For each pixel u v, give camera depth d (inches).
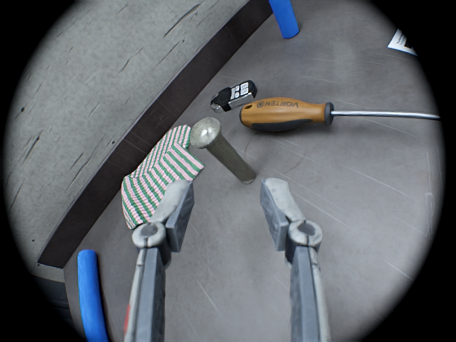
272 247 6.00
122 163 11.69
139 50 11.24
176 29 11.94
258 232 6.46
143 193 10.07
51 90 9.32
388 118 5.88
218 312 5.83
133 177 11.76
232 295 5.89
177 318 6.37
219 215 7.56
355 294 4.33
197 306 6.25
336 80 7.68
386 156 5.43
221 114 10.53
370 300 4.08
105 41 9.93
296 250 2.40
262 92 9.66
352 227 5.11
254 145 8.31
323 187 6.05
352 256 4.78
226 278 6.25
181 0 11.23
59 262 11.53
